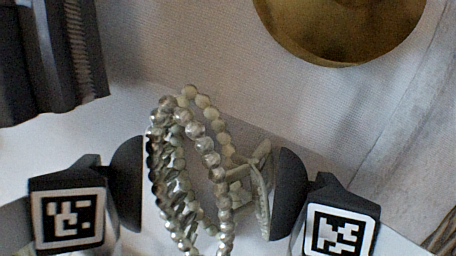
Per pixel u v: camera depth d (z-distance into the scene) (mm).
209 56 113
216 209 145
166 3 104
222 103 122
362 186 137
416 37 108
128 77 117
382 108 122
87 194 57
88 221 59
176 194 121
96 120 125
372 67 114
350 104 121
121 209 77
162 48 112
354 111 122
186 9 106
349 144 129
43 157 134
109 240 157
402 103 118
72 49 65
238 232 152
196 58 114
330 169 135
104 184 60
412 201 144
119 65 115
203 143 91
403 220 150
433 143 128
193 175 137
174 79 117
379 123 125
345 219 60
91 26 75
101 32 109
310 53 105
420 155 130
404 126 123
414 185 139
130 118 125
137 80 117
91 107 123
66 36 64
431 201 145
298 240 155
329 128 126
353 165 134
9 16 51
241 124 125
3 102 52
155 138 94
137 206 76
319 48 99
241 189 124
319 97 120
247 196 119
